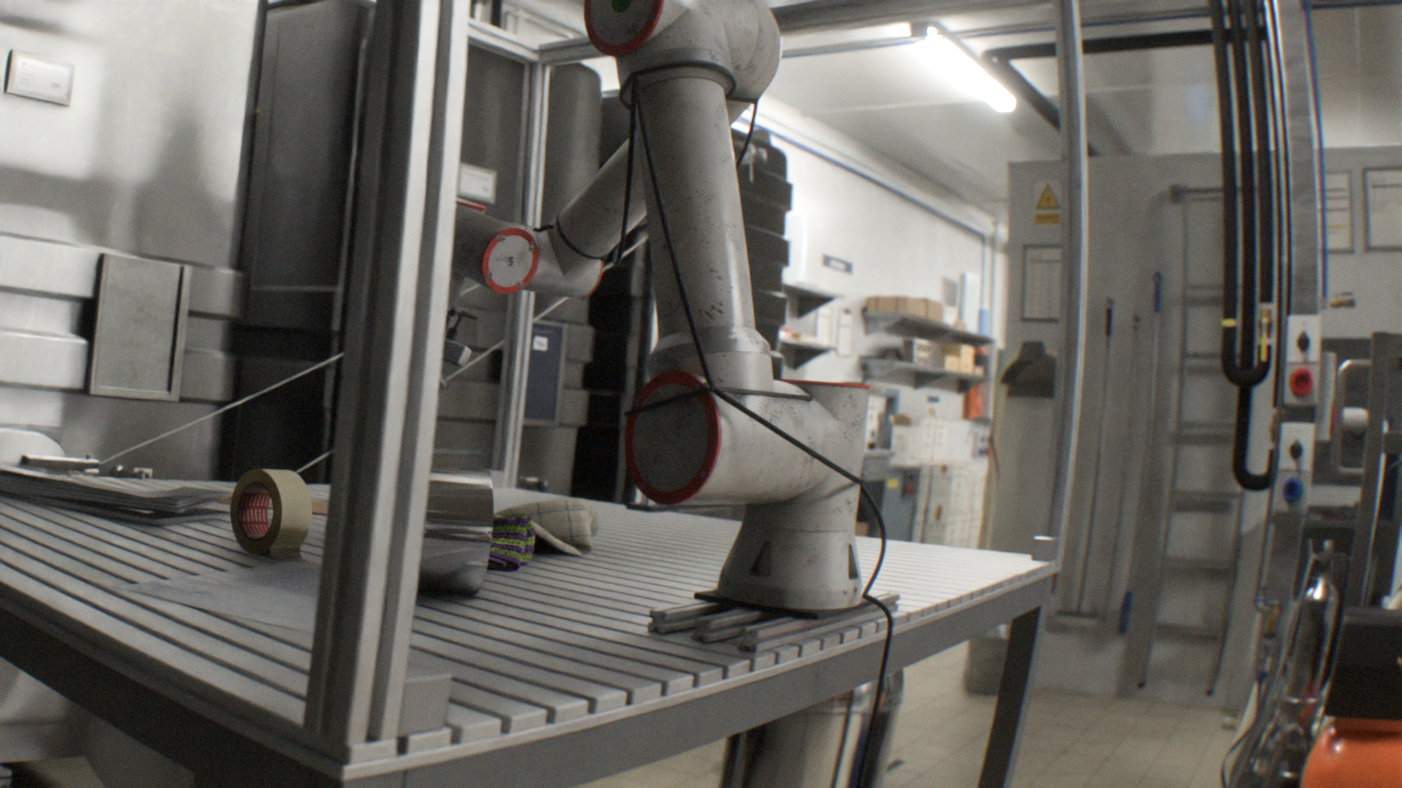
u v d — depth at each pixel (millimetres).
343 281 2684
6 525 1315
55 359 2195
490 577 1279
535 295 3011
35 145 2199
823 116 7117
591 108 3164
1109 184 3998
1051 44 4570
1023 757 3012
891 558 1546
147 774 2329
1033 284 4252
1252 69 2513
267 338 2862
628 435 1037
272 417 2806
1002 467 4262
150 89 2347
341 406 674
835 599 988
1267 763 1793
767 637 932
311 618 984
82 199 2257
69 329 2237
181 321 2343
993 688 3840
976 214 9388
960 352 8372
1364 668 1313
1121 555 3725
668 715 833
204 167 2421
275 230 2894
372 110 687
